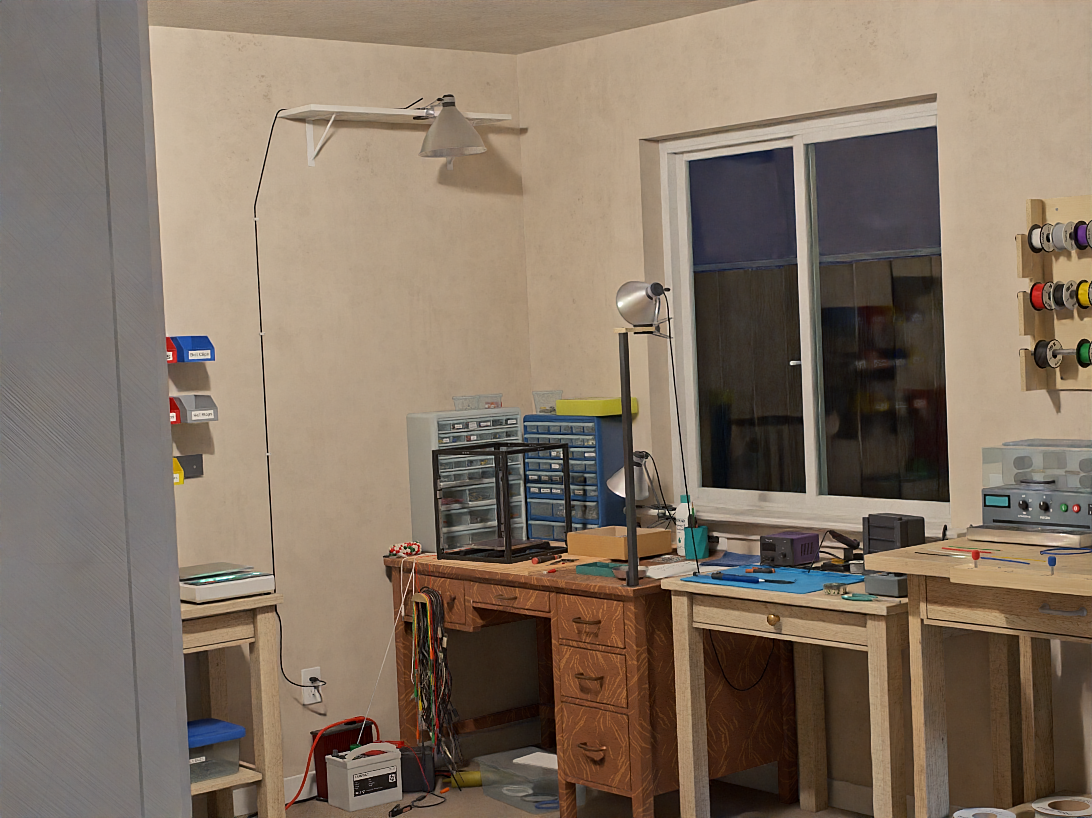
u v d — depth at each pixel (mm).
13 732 202
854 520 5284
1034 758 4672
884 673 4471
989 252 4861
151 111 220
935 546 4435
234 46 5586
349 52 5864
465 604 5623
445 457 5926
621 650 5081
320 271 5798
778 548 5181
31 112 202
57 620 205
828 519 5337
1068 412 4706
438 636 5690
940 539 5010
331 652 5837
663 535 5622
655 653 5098
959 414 4971
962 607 4215
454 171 6146
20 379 202
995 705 4828
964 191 4910
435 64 6090
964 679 5018
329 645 5832
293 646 5743
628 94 5898
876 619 4479
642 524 5962
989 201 4850
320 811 5616
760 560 5235
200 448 5521
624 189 5942
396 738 6007
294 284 5735
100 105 208
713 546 5728
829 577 4902
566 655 5263
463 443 5971
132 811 211
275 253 5688
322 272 5803
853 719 5337
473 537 6169
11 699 201
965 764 5034
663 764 5122
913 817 5173
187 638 5077
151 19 5297
